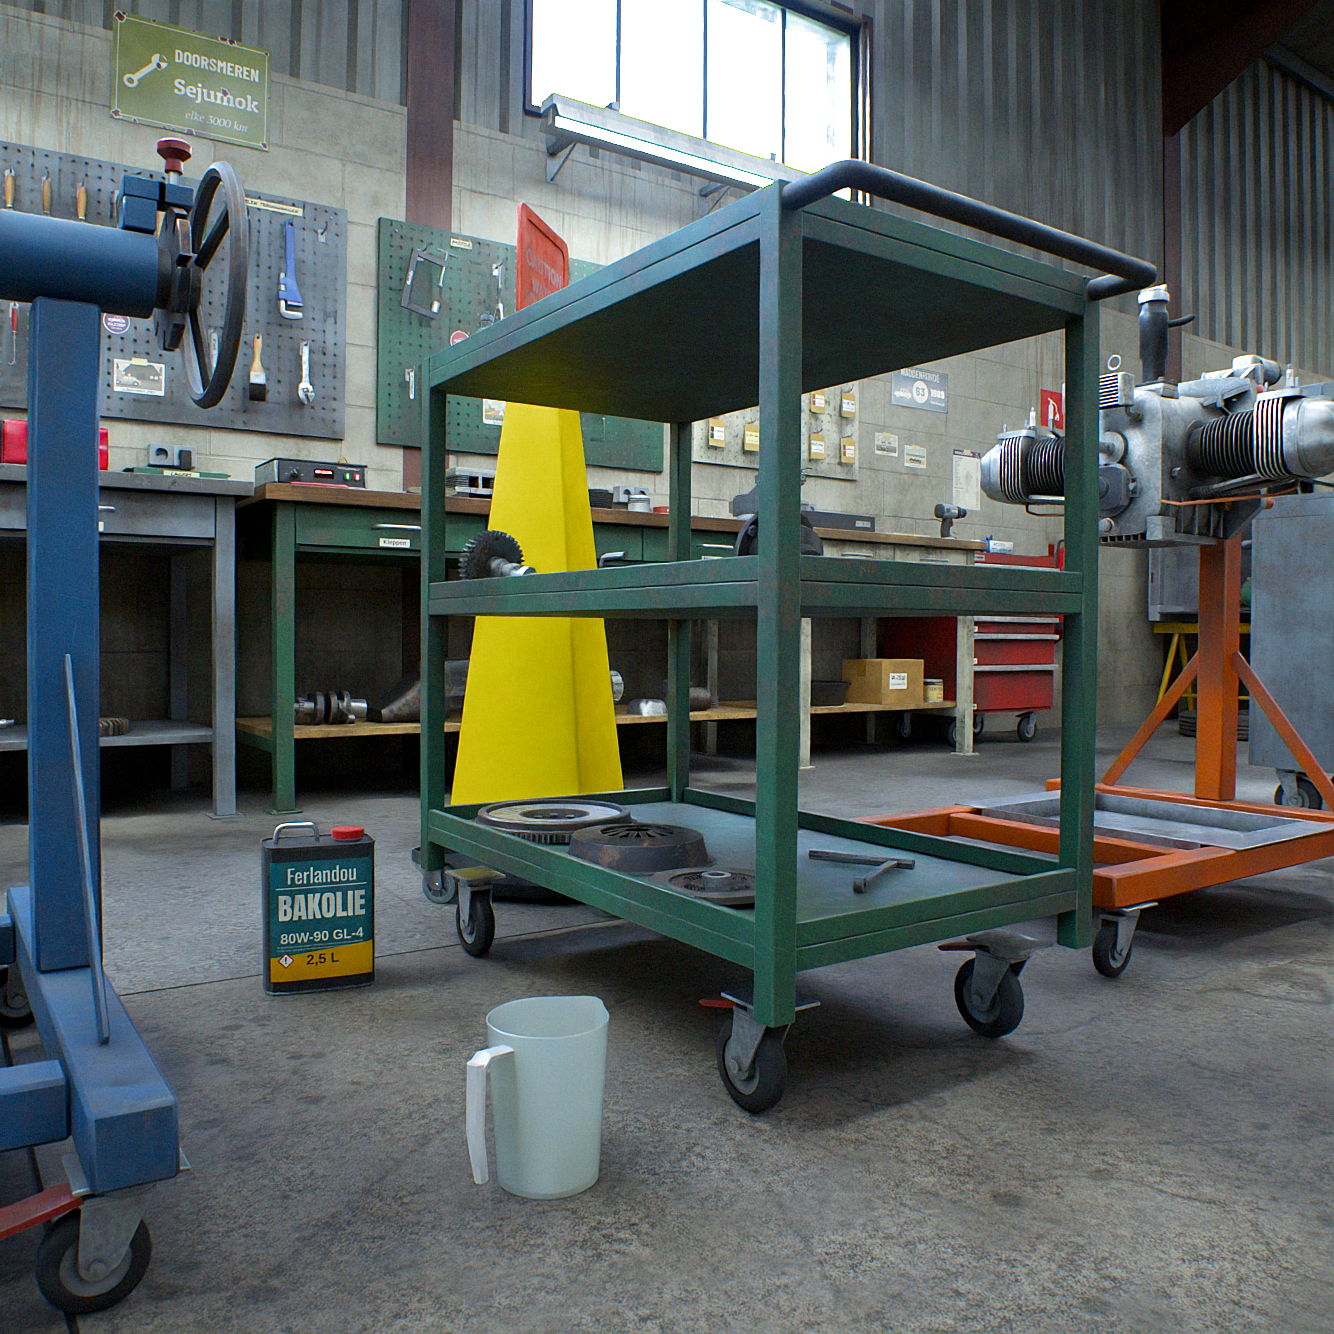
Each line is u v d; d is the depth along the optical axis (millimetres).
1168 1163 1036
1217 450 1966
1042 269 1253
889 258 1115
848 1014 1466
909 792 3570
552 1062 961
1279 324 7498
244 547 3699
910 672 4615
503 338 1507
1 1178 981
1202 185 6980
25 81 3283
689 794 1989
